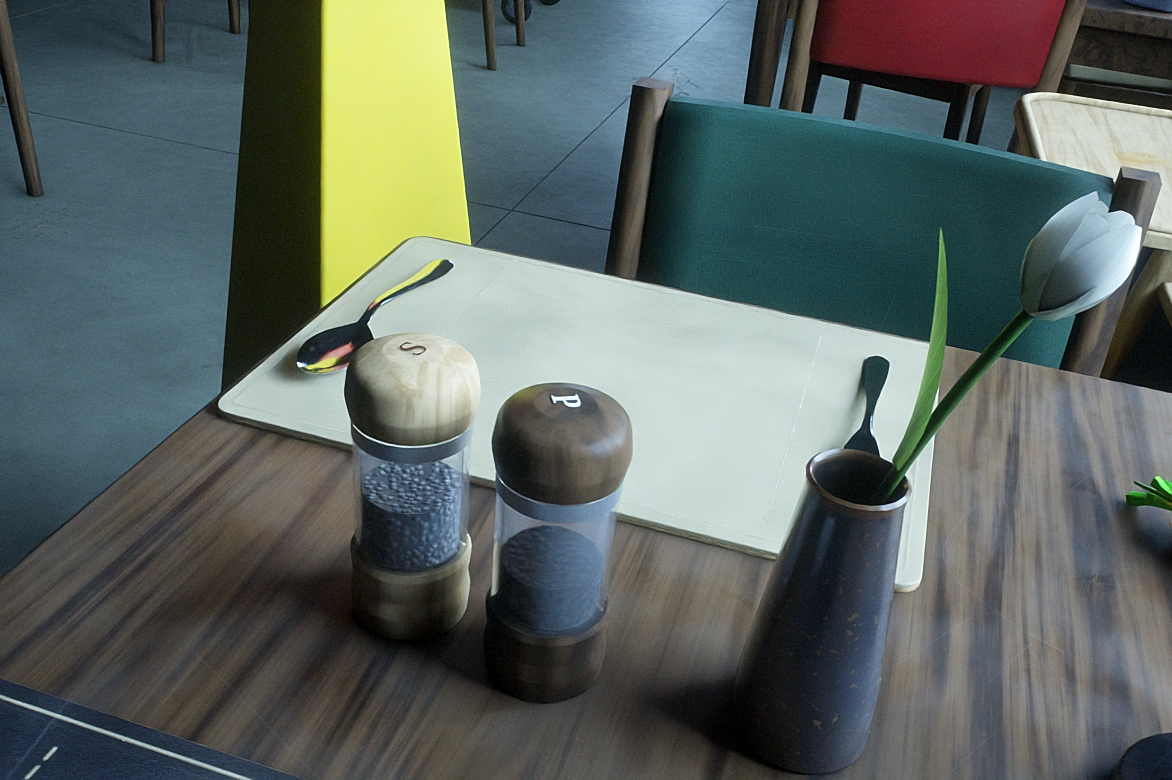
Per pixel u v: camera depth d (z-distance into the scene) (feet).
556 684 1.552
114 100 10.874
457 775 1.455
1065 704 1.665
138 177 9.332
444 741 1.500
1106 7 6.361
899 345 2.559
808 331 2.576
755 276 3.017
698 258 3.023
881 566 1.374
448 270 2.654
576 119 11.693
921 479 2.104
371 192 3.479
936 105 13.401
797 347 2.505
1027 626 1.805
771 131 2.882
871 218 2.893
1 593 1.656
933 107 13.316
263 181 3.605
